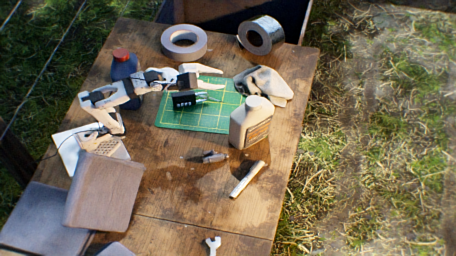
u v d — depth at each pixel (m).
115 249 1.318
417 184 2.382
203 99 1.571
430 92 2.663
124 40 1.716
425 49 2.817
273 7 2.367
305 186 2.365
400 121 2.565
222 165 1.475
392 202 2.331
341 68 2.736
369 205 2.317
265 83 1.586
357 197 2.341
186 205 1.407
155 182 1.442
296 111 1.578
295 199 2.330
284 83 1.618
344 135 2.515
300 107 1.586
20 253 1.328
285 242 2.222
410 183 2.384
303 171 2.406
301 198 2.333
